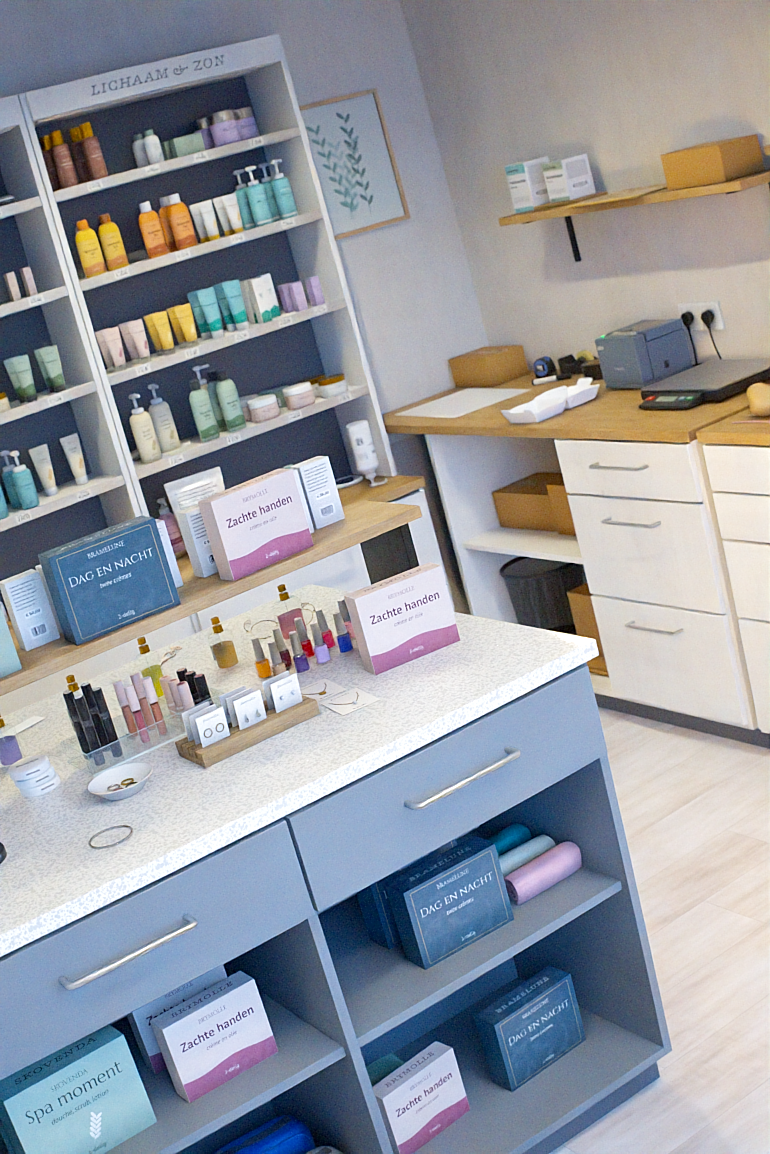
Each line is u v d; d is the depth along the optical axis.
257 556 2.588
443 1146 2.601
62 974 2.051
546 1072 2.733
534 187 4.604
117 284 4.541
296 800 2.222
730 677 3.916
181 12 4.596
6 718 2.931
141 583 2.477
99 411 4.328
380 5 4.967
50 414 4.471
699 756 4.069
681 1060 2.811
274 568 2.589
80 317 4.235
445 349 5.232
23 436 4.433
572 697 2.481
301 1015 2.463
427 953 2.514
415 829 2.340
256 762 2.368
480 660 2.543
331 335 4.828
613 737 4.344
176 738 2.565
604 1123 2.693
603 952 2.765
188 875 2.141
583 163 4.468
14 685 2.364
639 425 3.918
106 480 4.357
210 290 4.502
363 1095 2.365
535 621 4.773
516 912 2.622
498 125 4.834
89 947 2.069
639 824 3.790
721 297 4.302
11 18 4.314
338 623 2.747
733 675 3.903
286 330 4.859
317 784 2.238
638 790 3.975
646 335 4.318
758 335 4.236
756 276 4.158
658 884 3.478
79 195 4.216
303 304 4.652
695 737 4.191
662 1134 2.616
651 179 4.356
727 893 3.352
